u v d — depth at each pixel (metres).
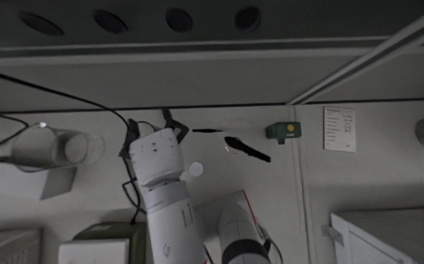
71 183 0.454
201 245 0.239
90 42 0.185
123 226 0.406
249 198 0.457
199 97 0.407
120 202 0.454
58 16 0.148
